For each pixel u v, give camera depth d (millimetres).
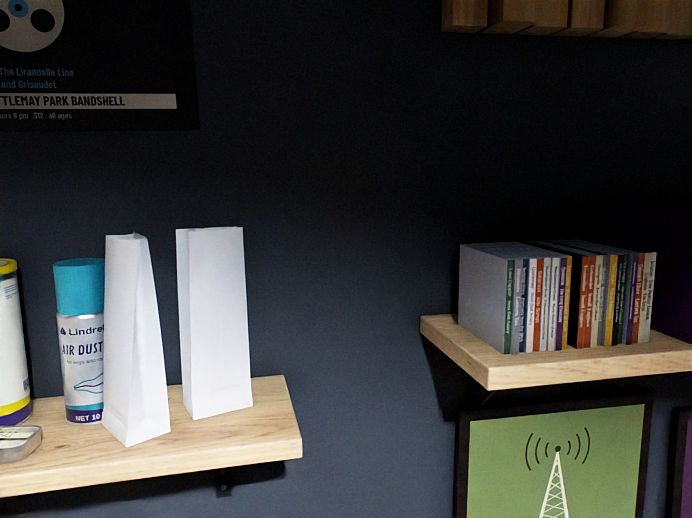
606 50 886
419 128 841
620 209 859
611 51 888
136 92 746
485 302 747
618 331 741
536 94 873
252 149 792
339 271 851
